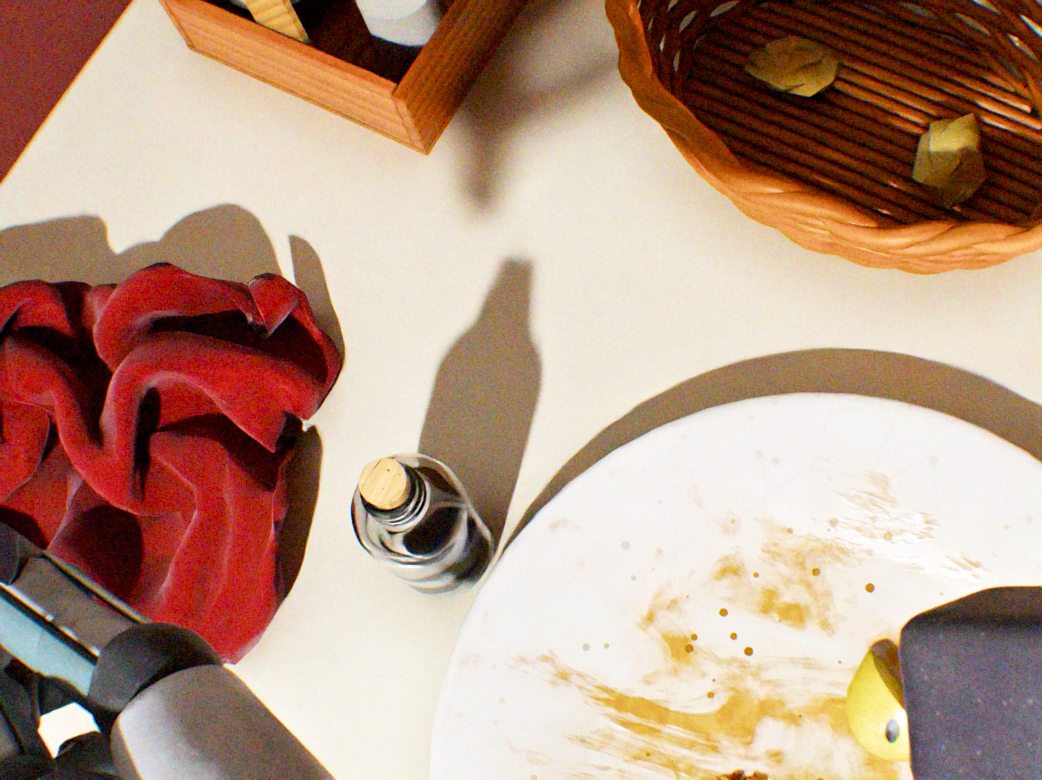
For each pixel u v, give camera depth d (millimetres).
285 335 570
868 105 566
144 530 553
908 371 534
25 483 561
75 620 223
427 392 559
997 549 490
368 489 443
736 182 499
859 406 507
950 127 540
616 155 580
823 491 506
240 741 198
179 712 202
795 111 568
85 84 631
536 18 607
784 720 491
